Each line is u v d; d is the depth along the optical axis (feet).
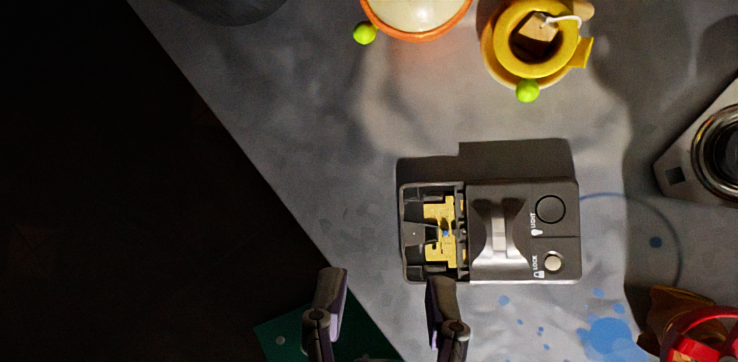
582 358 1.467
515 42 1.387
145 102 4.642
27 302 4.885
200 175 4.608
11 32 4.781
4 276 4.903
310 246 4.509
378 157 1.515
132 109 4.661
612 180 1.434
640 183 1.425
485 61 1.425
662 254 1.427
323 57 1.522
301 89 1.535
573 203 1.399
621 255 1.440
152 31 1.587
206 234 4.628
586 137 1.437
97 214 4.753
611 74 1.421
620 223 1.437
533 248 1.418
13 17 4.763
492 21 1.418
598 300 1.454
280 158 1.554
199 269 4.653
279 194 1.560
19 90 4.791
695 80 1.395
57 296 4.843
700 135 1.351
